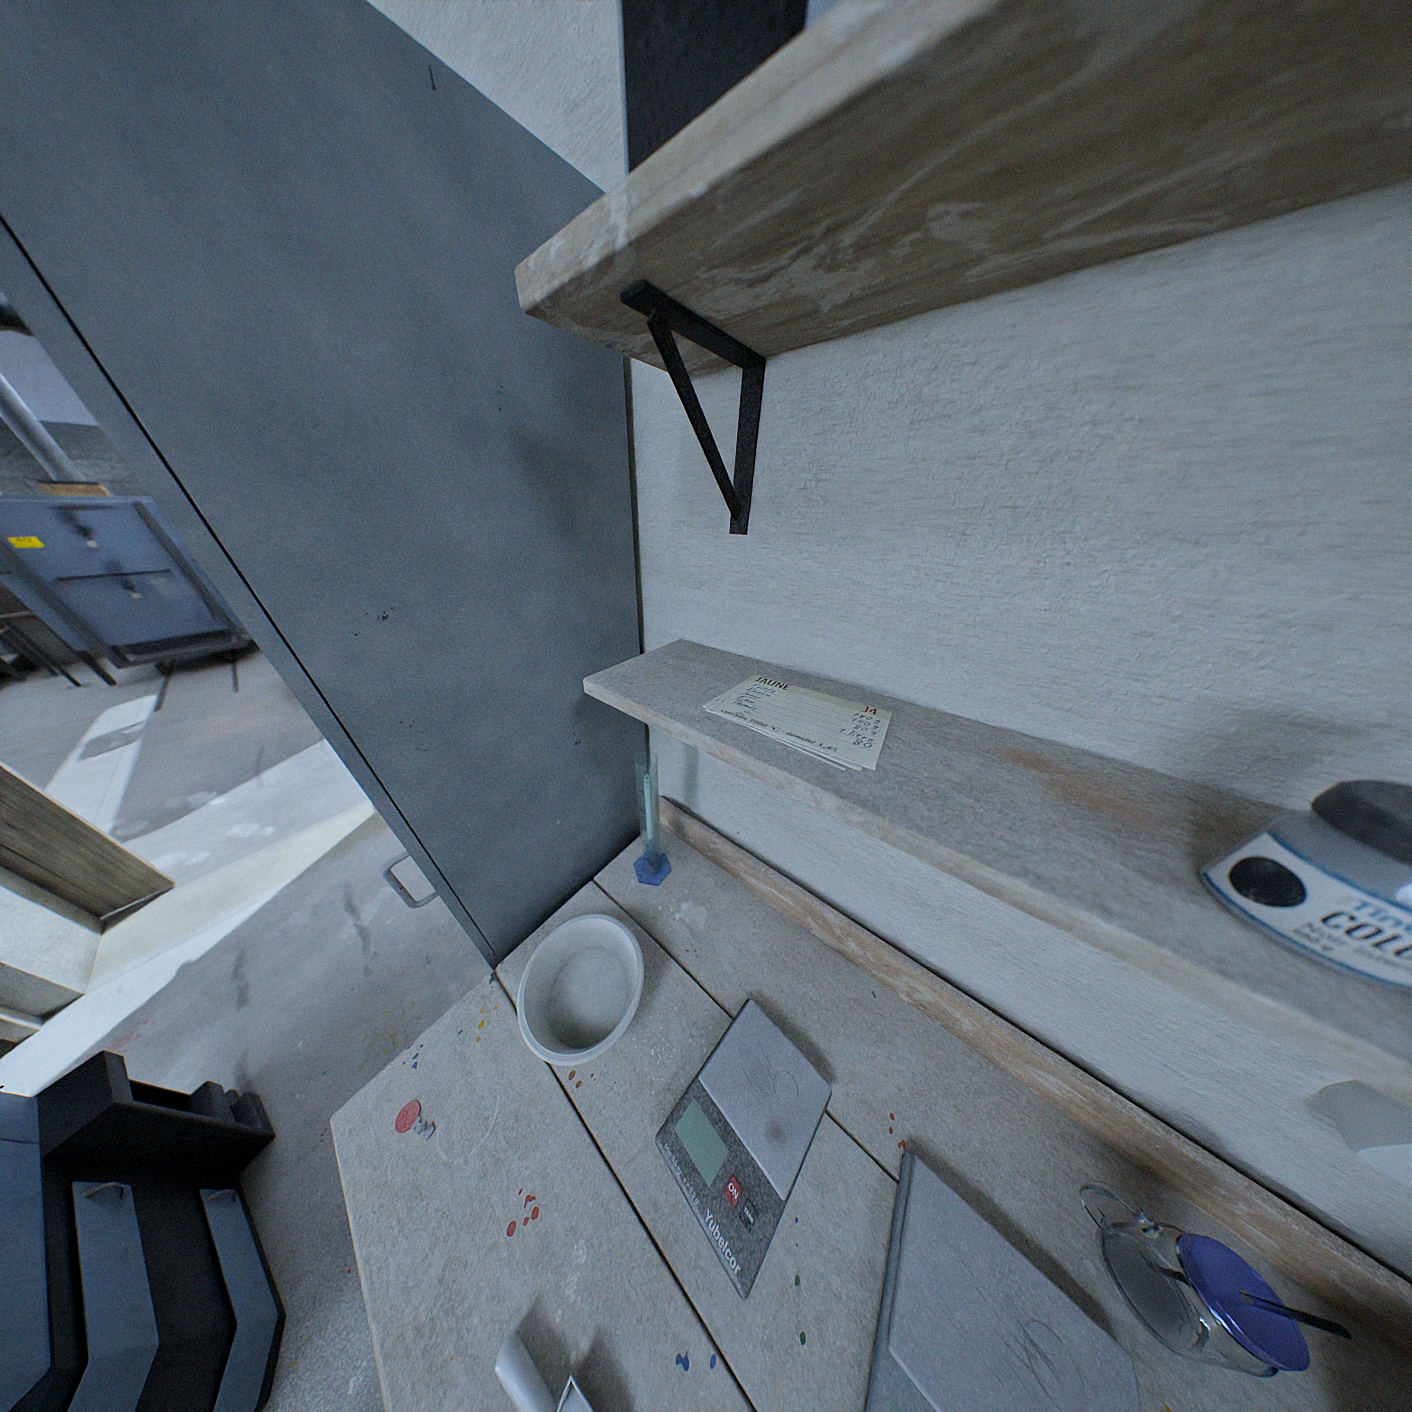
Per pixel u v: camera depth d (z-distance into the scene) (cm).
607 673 41.5
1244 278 17.2
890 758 27.4
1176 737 24.9
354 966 130.1
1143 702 25.2
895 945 50.9
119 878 144.3
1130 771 26.0
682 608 50.6
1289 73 10.9
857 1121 40.3
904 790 24.2
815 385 29.9
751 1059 42.0
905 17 10.2
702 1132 37.7
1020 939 38.4
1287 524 19.1
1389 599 18.2
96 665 327.8
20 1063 107.3
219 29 17.3
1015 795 23.8
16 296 16.1
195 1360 58.8
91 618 309.4
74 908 136.0
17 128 15.0
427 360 27.1
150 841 179.0
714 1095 39.4
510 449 33.6
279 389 22.4
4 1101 63.7
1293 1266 31.5
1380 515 17.5
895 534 30.6
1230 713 22.9
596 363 36.9
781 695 35.3
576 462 39.1
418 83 22.3
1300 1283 31.7
